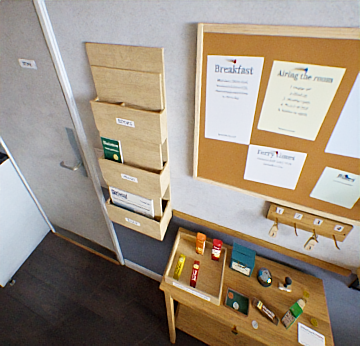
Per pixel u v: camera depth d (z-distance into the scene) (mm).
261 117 726
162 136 884
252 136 777
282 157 773
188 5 644
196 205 1125
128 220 1161
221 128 809
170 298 1094
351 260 916
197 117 816
